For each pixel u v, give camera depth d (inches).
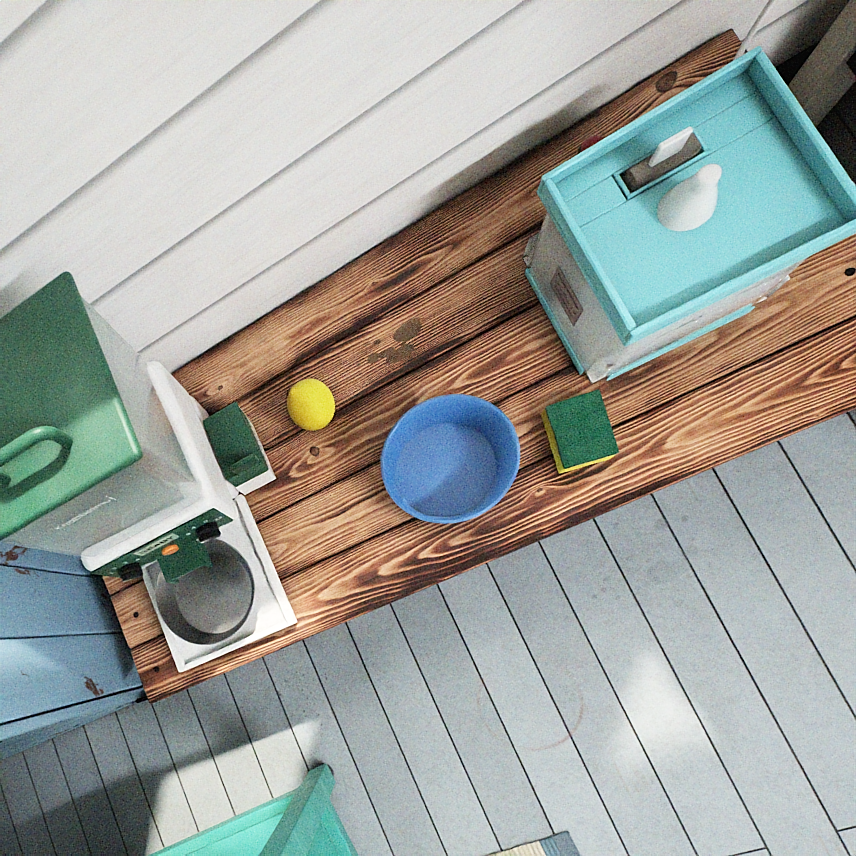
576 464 23.08
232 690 39.92
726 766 30.47
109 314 24.61
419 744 35.69
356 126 20.39
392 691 36.31
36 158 17.07
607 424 22.75
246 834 33.05
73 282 16.91
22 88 15.17
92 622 32.75
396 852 36.00
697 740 30.92
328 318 27.57
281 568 28.05
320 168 21.55
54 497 16.79
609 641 32.40
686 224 18.94
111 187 18.93
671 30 21.76
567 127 24.60
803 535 29.61
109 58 15.30
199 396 29.76
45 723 25.39
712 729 30.71
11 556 28.11
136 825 42.18
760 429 21.83
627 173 19.54
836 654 29.06
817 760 29.22
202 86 16.95
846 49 23.09
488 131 23.06
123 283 23.22
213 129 18.38
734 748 30.37
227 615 28.26
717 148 18.90
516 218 24.88
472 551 25.16
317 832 31.68
